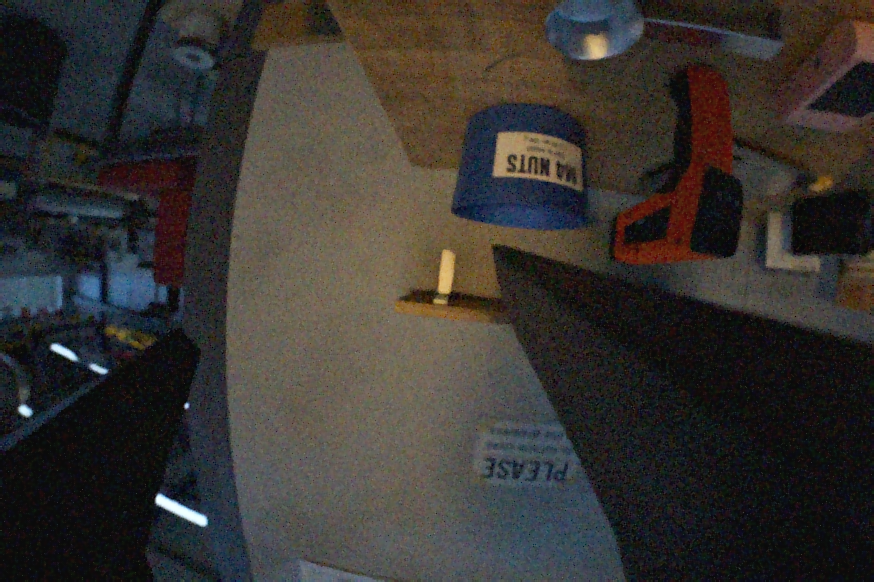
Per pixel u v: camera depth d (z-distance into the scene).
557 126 0.276
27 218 4.061
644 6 0.131
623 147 0.334
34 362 5.528
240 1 0.763
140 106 1.858
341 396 0.592
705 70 0.156
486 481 0.574
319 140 0.575
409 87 0.277
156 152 0.663
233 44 0.582
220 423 0.621
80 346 3.823
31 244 5.307
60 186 2.261
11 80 0.704
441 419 0.578
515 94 0.267
